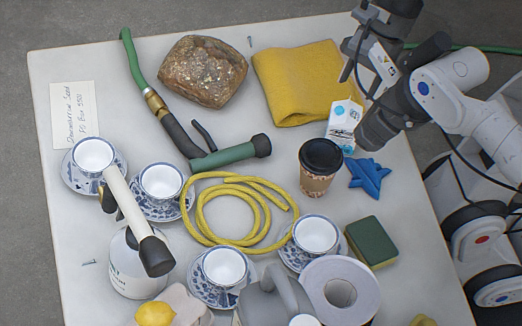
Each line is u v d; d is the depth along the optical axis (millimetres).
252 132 2259
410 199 2162
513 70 3273
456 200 2242
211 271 2059
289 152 2230
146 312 1895
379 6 2027
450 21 3383
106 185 2011
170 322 1903
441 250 2098
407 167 2204
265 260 2093
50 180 2204
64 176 2187
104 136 2261
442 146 3127
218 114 2286
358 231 2087
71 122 2281
